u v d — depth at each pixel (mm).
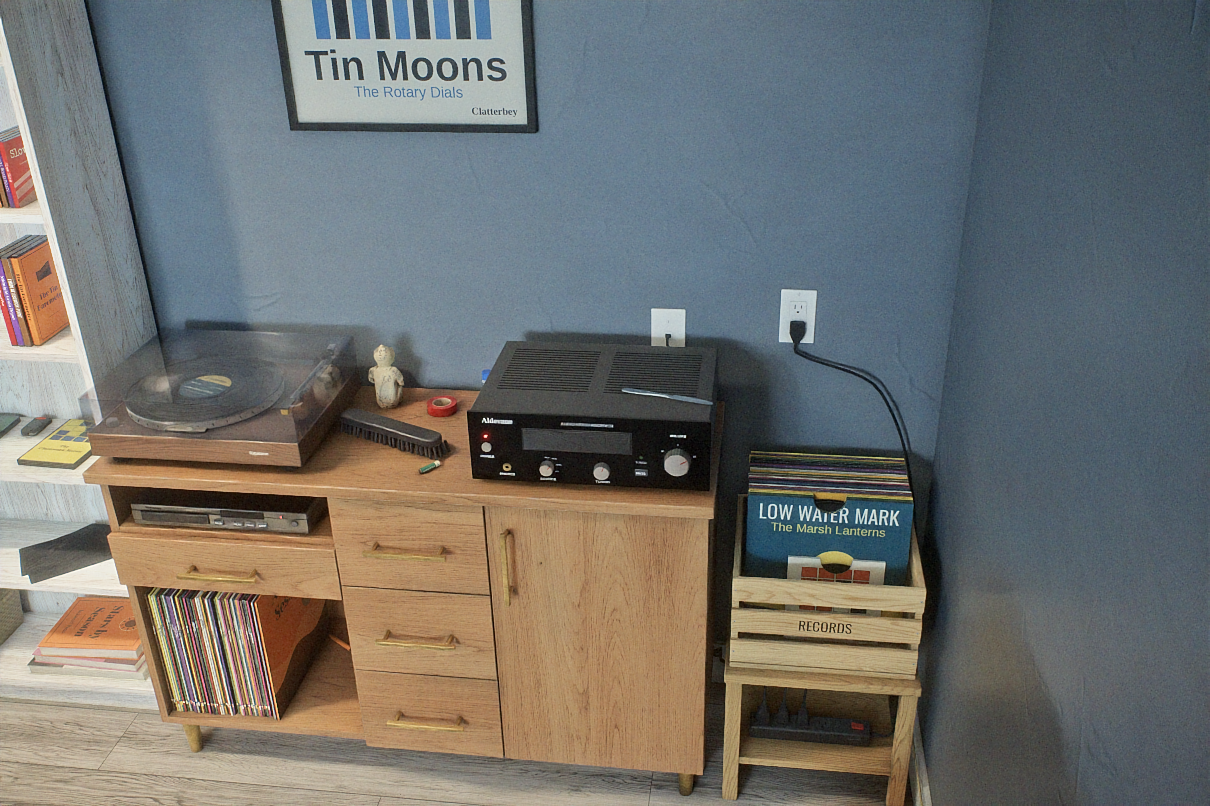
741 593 2158
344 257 2342
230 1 2133
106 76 2234
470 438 2030
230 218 2337
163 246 2388
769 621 2179
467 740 2338
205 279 2410
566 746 2308
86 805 2402
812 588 2131
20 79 1981
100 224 2238
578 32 2071
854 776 2430
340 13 2108
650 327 2320
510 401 2041
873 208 2145
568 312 2330
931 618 2310
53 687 2651
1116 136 1224
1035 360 1538
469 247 2294
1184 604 977
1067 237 1404
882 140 2085
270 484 2094
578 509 2026
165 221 2361
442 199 2255
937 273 2186
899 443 2363
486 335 2380
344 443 2226
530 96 2121
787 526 2213
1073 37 1417
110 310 2286
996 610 1712
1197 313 976
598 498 2023
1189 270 999
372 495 2074
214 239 2364
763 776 2435
